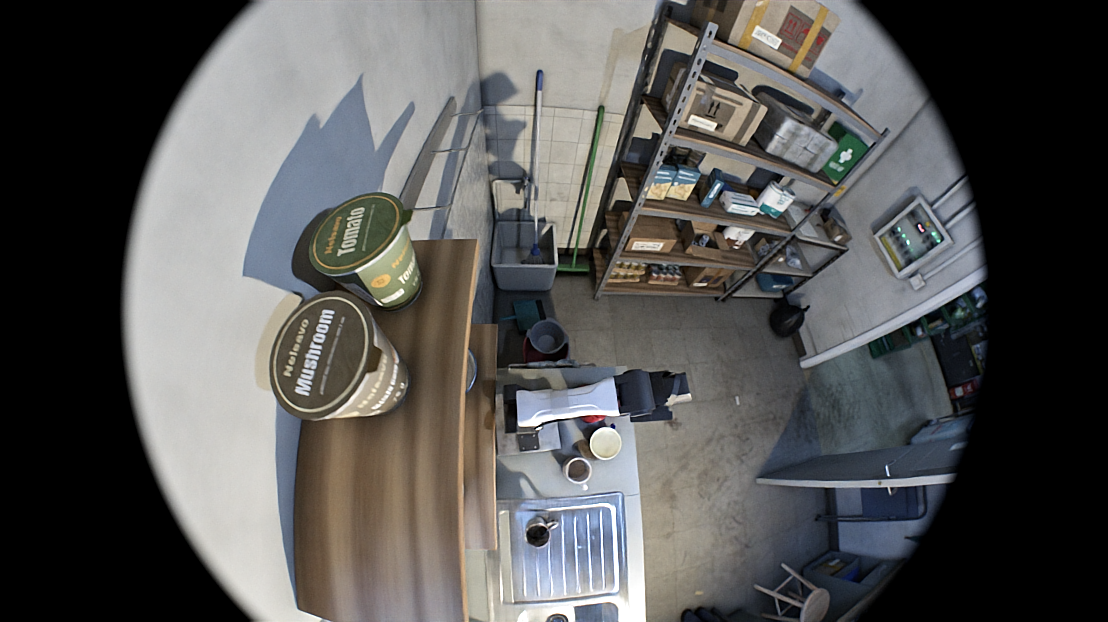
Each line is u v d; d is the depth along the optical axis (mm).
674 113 834
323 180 249
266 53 116
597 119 1249
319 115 214
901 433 1757
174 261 88
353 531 180
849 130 1038
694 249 1648
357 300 178
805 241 1476
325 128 231
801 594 994
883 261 1245
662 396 467
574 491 817
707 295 2169
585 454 877
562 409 454
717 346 2068
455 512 206
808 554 1273
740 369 1992
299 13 126
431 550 186
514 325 1992
